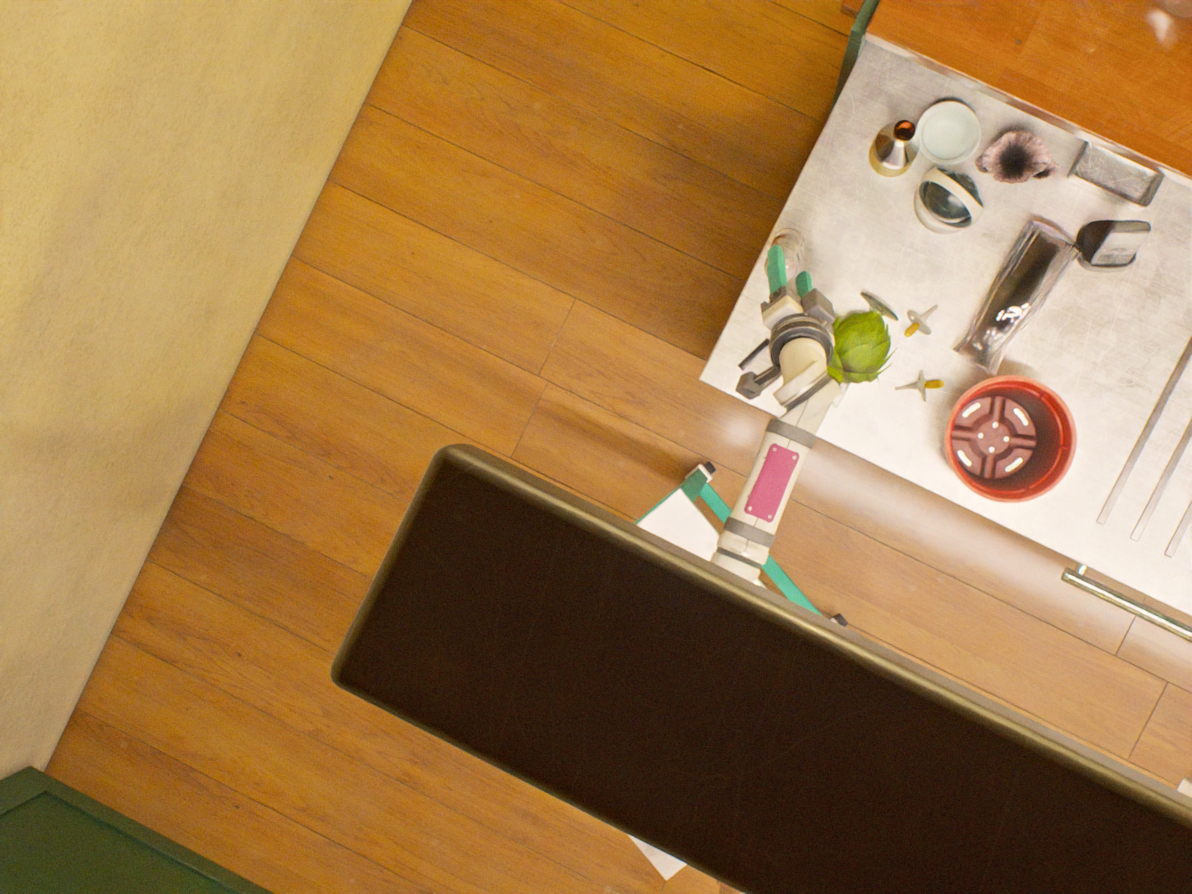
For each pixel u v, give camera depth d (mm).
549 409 3155
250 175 2792
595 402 3146
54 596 2856
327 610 3207
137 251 2490
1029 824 501
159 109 2327
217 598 3229
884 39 2013
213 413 3215
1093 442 2173
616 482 3144
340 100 3050
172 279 2679
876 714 505
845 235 2203
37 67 1952
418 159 3175
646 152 3128
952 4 2002
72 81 2049
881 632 3096
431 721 520
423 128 3173
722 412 3121
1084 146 2134
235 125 2623
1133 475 2168
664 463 3134
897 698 504
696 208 3120
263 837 3227
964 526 3076
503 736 517
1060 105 1991
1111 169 2162
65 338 2392
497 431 3166
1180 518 2162
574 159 3143
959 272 2188
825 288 2206
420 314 3179
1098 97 1986
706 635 510
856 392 2204
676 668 511
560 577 515
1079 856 499
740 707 509
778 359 1752
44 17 1913
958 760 503
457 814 3186
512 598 516
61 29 1963
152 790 3249
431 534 519
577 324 3147
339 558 3202
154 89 2281
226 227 2800
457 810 3185
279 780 3222
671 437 3132
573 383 3150
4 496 2452
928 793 504
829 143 2203
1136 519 2168
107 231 2355
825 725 507
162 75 2284
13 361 2265
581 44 3138
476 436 3171
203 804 3239
